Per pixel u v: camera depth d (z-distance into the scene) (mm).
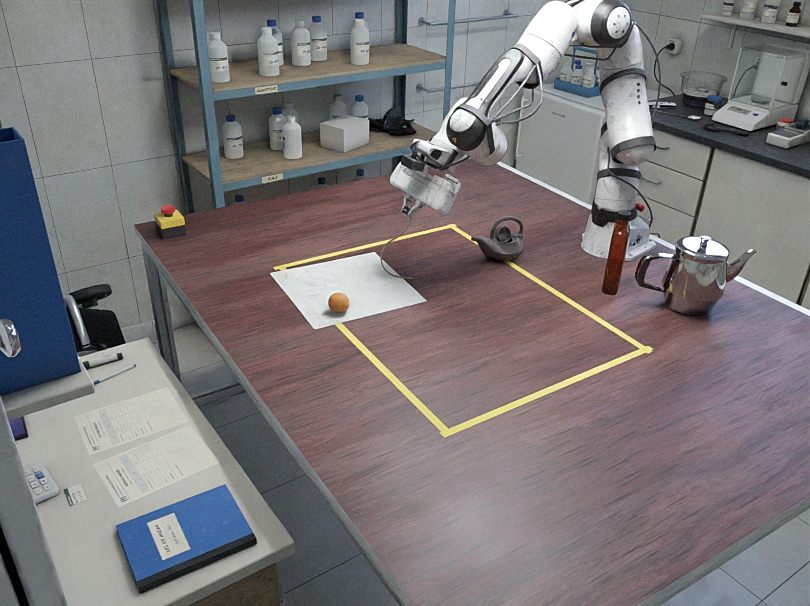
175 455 1531
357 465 1325
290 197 2396
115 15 2625
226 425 2764
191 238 2113
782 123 3142
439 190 1779
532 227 2242
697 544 1188
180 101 2893
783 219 2935
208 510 1385
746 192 3034
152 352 1852
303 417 1437
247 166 2878
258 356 1612
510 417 1454
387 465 1327
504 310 1811
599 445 1389
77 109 2688
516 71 1670
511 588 1105
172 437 1578
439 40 3476
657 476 1321
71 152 2740
